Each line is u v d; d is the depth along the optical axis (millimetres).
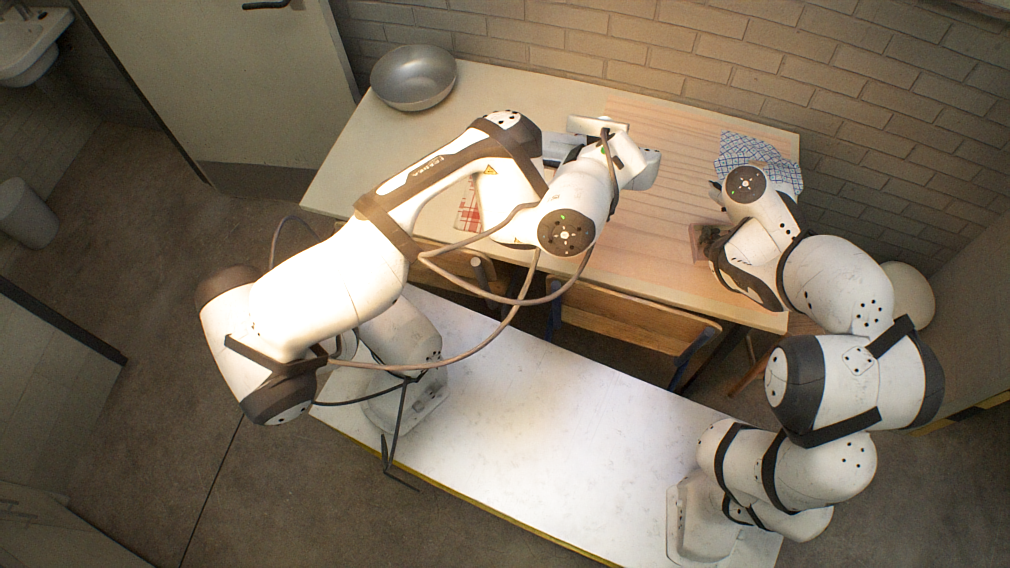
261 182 2159
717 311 1175
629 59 1393
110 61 2103
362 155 1420
